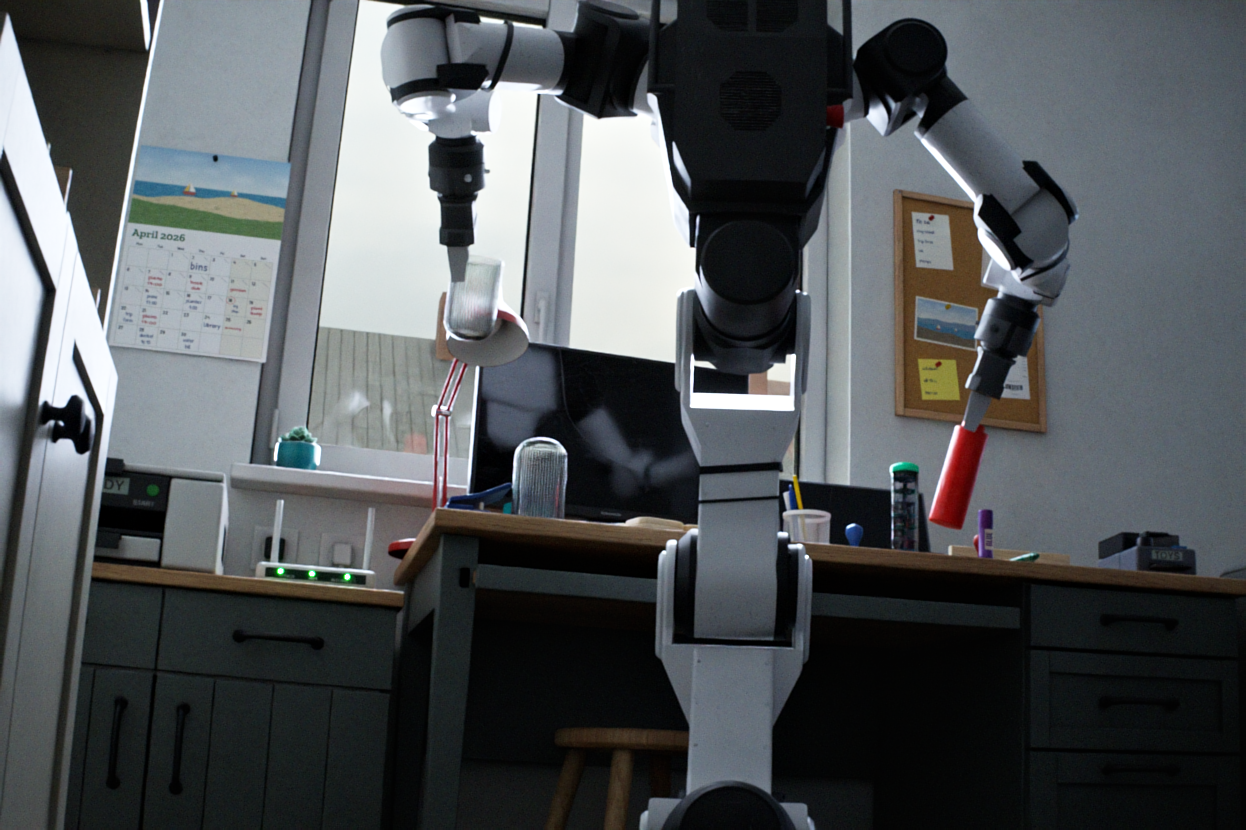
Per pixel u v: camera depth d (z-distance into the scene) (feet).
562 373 8.873
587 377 8.918
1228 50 11.663
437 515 6.882
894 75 6.392
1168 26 11.553
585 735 7.467
